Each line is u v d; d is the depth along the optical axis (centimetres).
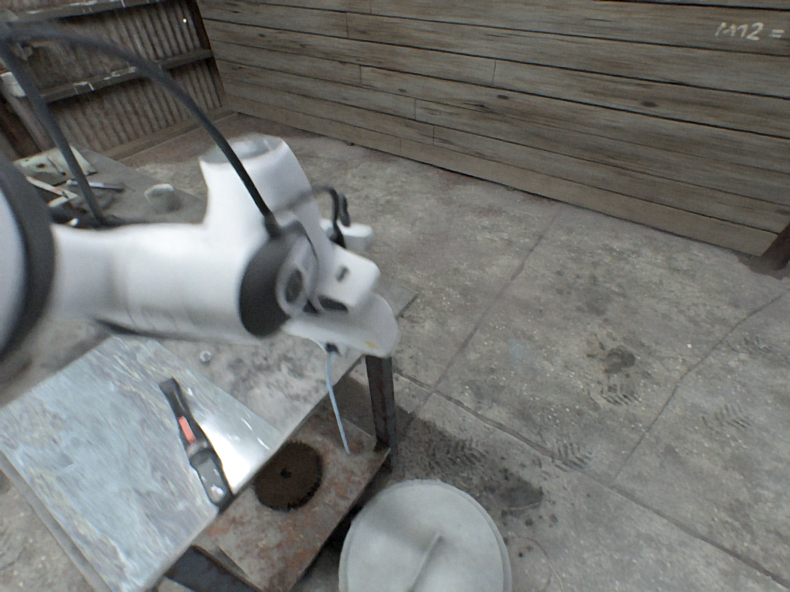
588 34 203.4
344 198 46.4
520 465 146.4
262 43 327.1
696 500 136.5
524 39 220.6
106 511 57.9
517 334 190.7
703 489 139.0
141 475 61.5
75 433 66.8
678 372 173.4
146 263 30.9
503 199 277.3
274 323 32.3
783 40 168.3
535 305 204.1
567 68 224.0
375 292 89.8
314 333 52.7
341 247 46.8
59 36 19.6
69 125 313.6
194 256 30.3
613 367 176.1
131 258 31.3
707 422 156.6
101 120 329.7
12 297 14.7
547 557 125.5
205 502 58.5
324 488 120.9
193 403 70.4
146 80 344.2
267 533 112.4
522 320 197.0
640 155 223.1
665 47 190.0
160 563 53.1
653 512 134.5
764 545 126.8
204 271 29.7
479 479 143.1
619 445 150.8
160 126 368.8
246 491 120.7
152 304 31.1
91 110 320.4
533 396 166.7
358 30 272.7
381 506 92.0
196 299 30.1
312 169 315.5
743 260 225.6
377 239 247.1
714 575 121.5
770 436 152.2
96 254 29.5
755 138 191.8
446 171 307.7
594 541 128.4
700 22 178.6
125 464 62.8
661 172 222.4
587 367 176.4
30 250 15.3
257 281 29.9
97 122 326.7
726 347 182.5
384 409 113.4
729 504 135.4
